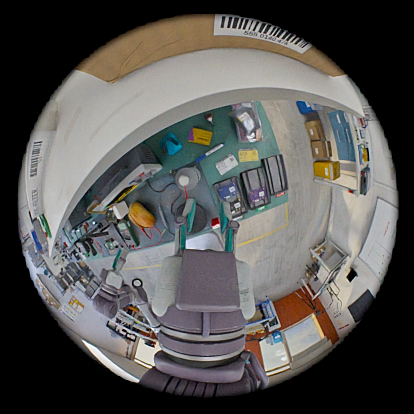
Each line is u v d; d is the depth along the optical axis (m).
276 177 0.448
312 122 0.765
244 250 1.525
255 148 0.413
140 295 0.389
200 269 0.054
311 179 1.171
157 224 0.526
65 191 0.057
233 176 0.446
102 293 0.175
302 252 1.623
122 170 0.298
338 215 1.131
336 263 0.951
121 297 0.251
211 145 0.414
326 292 1.244
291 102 0.823
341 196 0.998
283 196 0.481
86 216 0.470
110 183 0.311
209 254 0.062
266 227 1.403
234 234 0.128
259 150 0.416
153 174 0.437
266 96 0.050
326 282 0.999
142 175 0.337
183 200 0.486
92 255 0.586
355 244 0.677
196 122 0.381
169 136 0.380
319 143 0.839
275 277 1.827
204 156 0.417
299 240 1.512
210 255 0.062
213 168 0.445
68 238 0.652
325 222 1.417
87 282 1.658
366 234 0.445
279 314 1.866
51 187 0.052
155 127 0.058
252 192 0.463
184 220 0.130
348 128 0.294
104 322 1.342
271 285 1.935
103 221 0.510
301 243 1.540
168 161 0.433
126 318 1.460
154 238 0.554
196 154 0.426
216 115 0.370
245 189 0.454
